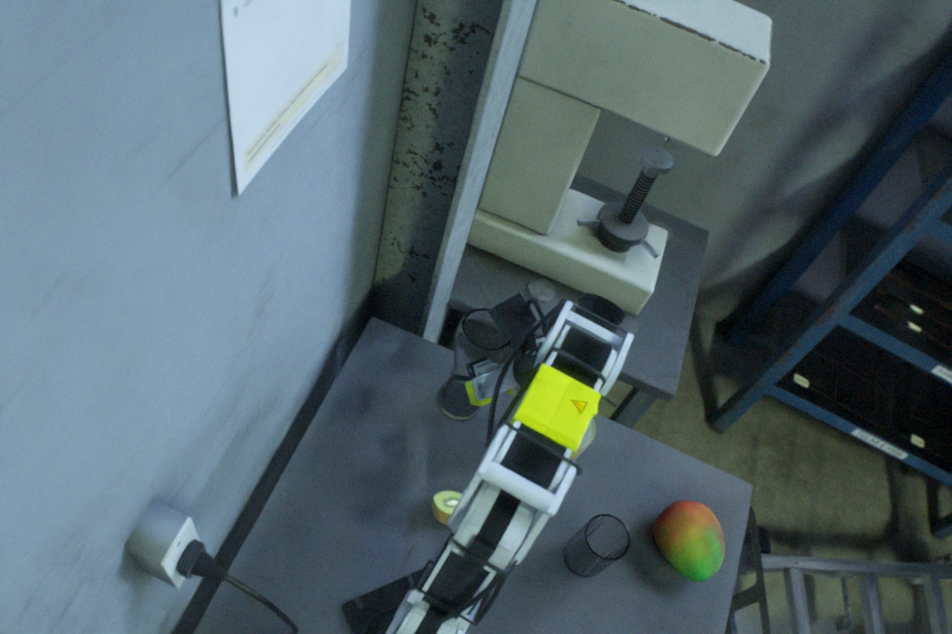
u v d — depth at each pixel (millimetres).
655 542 1034
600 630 962
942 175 1229
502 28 701
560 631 957
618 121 1958
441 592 763
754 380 1950
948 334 1633
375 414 1094
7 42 278
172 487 738
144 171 437
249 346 788
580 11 982
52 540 524
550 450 630
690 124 1053
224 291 653
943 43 1332
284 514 1003
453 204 941
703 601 995
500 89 845
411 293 1261
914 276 1713
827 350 2019
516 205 1370
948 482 1860
